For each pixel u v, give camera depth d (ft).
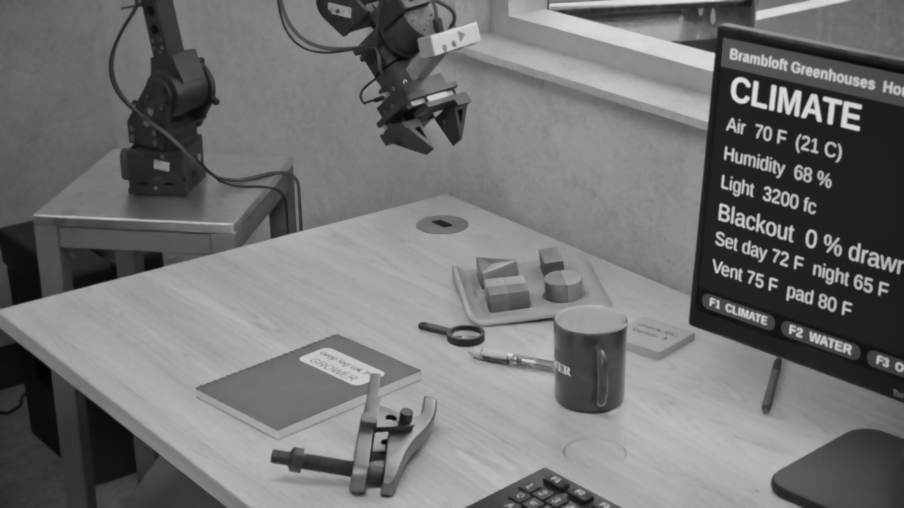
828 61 5.157
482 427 5.846
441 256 7.416
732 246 5.569
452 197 8.168
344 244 7.576
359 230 7.747
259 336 6.618
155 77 7.814
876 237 5.145
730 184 5.527
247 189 8.043
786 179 5.356
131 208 7.808
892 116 5.025
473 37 6.836
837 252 5.262
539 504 5.192
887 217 5.103
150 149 7.950
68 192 8.041
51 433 10.827
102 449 10.406
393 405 6.020
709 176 5.588
